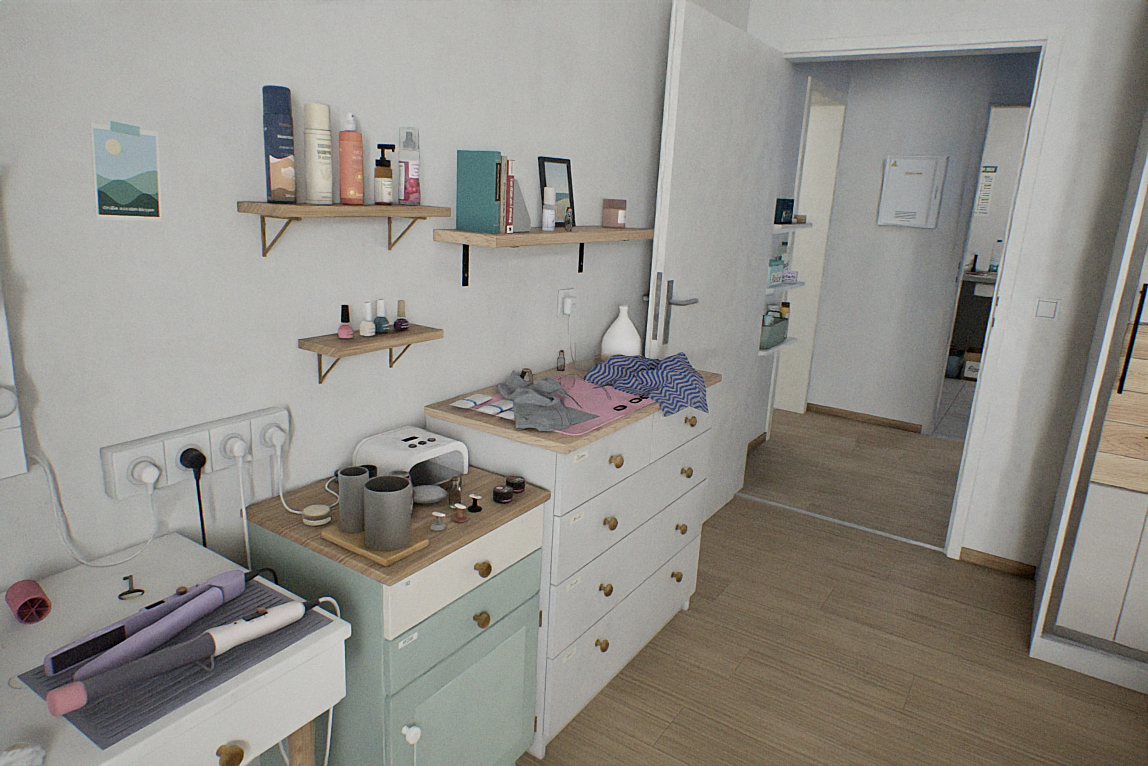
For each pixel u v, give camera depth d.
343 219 1.592
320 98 1.492
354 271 1.642
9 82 1.062
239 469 1.411
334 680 1.123
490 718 1.617
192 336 1.358
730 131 2.754
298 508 1.495
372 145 1.621
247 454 1.446
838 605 2.679
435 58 1.728
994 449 2.940
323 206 1.368
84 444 1.235
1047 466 2.850
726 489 3.456
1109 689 2.286
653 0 2.491
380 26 1.582
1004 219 6.340
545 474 1.704
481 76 1.867
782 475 3.909
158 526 1.369
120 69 1.179
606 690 2.158
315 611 1.142
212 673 0.987
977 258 6.504
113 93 1.177
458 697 1.501
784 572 2.895
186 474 1.347
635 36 2.438
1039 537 2.909
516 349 2.199
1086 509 2.307
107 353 1.239
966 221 4.390
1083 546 2.330
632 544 2.068
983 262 6.484
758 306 3.426
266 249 1.432
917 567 2.992
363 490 1.366
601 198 2.442
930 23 2.798
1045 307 2.751
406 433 1.705
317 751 1.496
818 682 2.245
